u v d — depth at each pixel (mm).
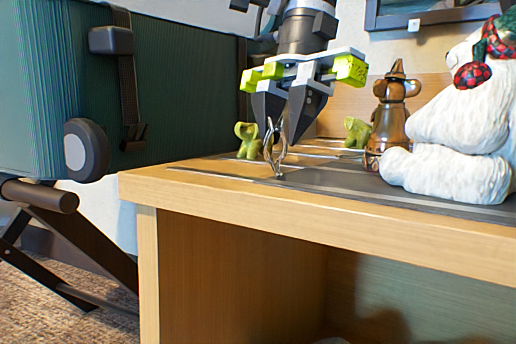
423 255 289
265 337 699
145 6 1006
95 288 1322
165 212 465
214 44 633
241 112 702
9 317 1164
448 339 786
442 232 280
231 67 675
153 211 456
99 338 1060
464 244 274
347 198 346
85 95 464
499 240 263
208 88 633
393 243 299
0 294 1293
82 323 1128
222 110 668
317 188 376
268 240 668
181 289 505
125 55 458
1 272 1445
